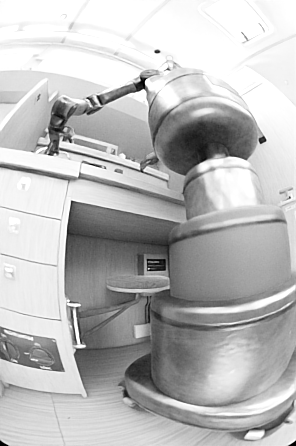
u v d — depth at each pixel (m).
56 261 0.359
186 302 0.215
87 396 0.189
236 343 0.120
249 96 0.678
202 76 0.301
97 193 0.489
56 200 0.406
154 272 0.968
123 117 1.027
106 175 0.494
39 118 0.617
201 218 0.255
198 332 0.158
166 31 0.468
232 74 0.768
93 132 1.143
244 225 0.207
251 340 0.112
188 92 0.300
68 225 0.687
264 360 0.085
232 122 0.305
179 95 0.317
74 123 1.010
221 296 0.194
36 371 0.157
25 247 0.316
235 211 0.221
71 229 0.757
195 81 0.298
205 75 0.301
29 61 0.360
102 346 0.683
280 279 0.167
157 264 0.998
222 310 0.153
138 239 0.978
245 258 0.193
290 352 0.076
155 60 0.739
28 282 0.291
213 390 0.090
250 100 0.678
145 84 0.531
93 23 0.314
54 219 0.390
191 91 0.296
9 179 0.321
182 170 0.526
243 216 0.213
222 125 0.320
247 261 0.190
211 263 0.221
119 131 1.166
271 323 0.111
